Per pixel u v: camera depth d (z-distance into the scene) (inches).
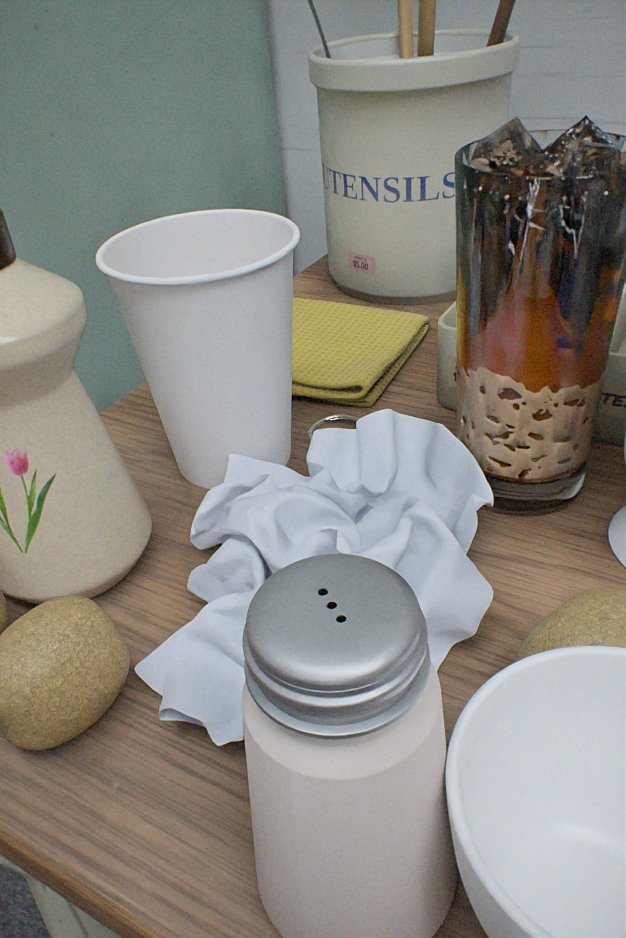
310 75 19.56
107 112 20.49
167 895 8.58
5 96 17.76
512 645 11.10
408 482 14.09
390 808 6.35
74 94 19.42
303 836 6.58
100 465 11.78
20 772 10.03
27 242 19.25
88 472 11.57
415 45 21.70
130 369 23.66
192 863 8.86
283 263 12.61
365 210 19.93
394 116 18.25
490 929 6.40
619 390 14.22
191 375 12.99
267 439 14.34
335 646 5.79
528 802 8.31
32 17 17.88
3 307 9.87
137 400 18.01
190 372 12.95
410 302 21.11
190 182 24.03
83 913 17.48
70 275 20.71
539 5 21.73
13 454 10.89
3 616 11.21
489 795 7.96
